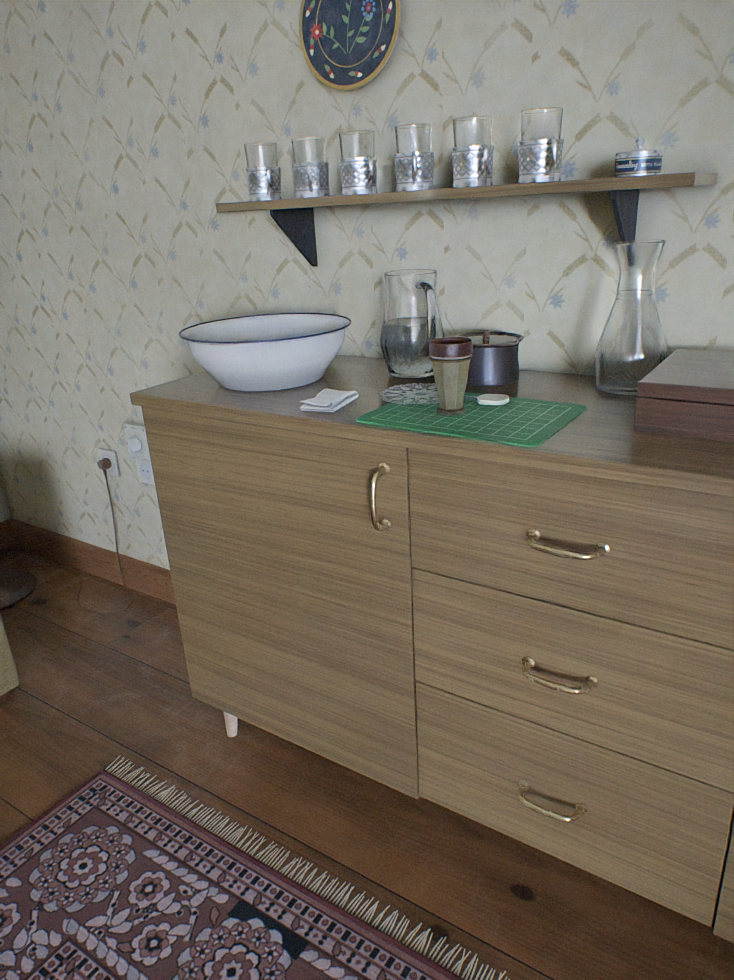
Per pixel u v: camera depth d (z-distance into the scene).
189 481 1.377
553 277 1.304
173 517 1.444
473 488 1.024
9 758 1.686
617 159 1.068
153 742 1.711
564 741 1.088
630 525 0.912
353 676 1.305
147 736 1.732
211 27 1.525
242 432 1.249
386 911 1.272
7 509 2.756
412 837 1.417
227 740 1.704
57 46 1.792
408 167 1.256
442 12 1.254
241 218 1.655
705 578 0.881
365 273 1.521
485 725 1.166
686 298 1.194
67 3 1.726
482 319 1.409
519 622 1.059
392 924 1.246
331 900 1.298
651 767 1.017
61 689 1.924
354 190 1.326
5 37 1.884
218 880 1.342
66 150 1.902
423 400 1.191
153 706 1.837
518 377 1.284
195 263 1.783
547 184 1.094
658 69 1.106
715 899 1.034
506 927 1.232
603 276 1.255
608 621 0.976
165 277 1.858
